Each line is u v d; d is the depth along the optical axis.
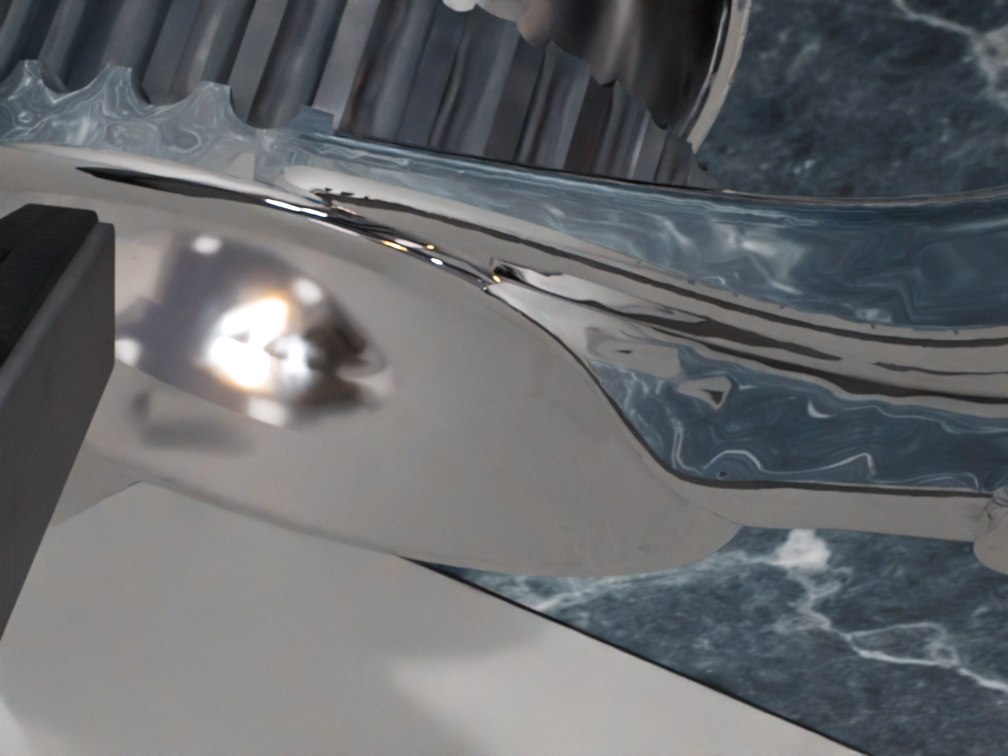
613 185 0.101
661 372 0.103
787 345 0.092
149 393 0.162
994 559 0.084
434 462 0.161
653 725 0.300
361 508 0.166
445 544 0.163
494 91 0.115
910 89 0.206
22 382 0.090
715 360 0.100
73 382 0.102
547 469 0.153
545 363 0.149
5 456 0.089
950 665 0.303
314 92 0.113
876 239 0.089
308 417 0.163
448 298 0.110
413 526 0.164
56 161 0.109
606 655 0.301
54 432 0.098
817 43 0.201
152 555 0.258
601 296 0.102
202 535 0.265
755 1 0.197
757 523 0.098
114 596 0.251
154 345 0.160
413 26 0.115
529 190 0.102
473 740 0.276
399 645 0.276
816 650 0.301
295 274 0.159
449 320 0.156
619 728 0.295
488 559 0.161
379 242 0.107
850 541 0.276
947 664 0.302
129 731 0.243
